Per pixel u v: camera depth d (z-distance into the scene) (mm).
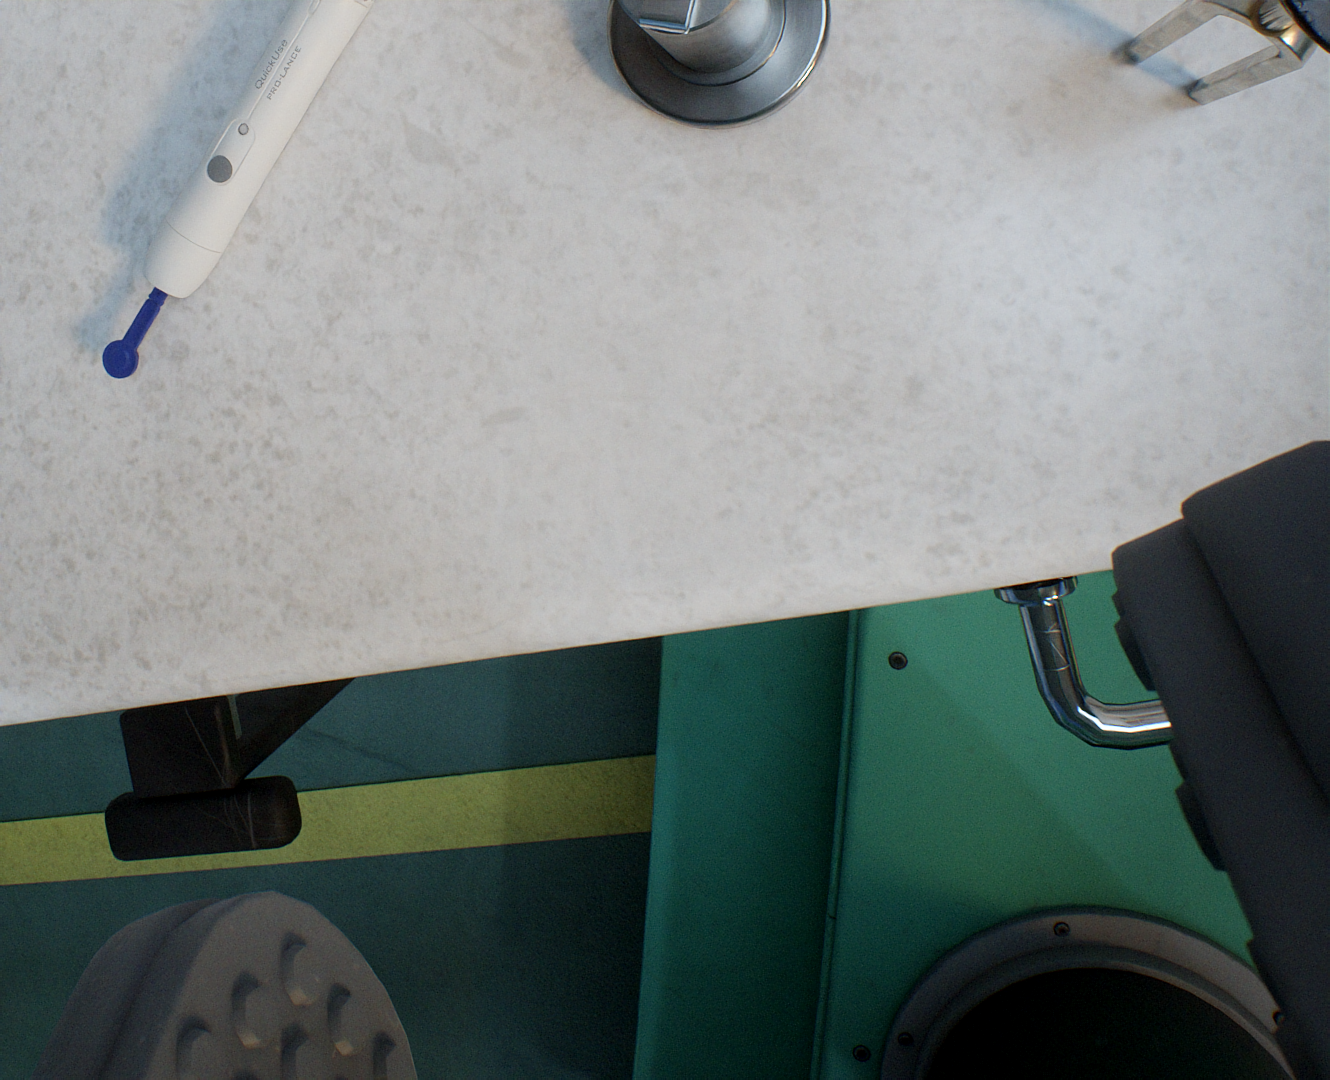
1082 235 275
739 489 299
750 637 749
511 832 932
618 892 906
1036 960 584
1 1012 1082
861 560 291
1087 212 275
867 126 291
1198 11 213
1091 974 566
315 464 336
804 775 737
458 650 327
